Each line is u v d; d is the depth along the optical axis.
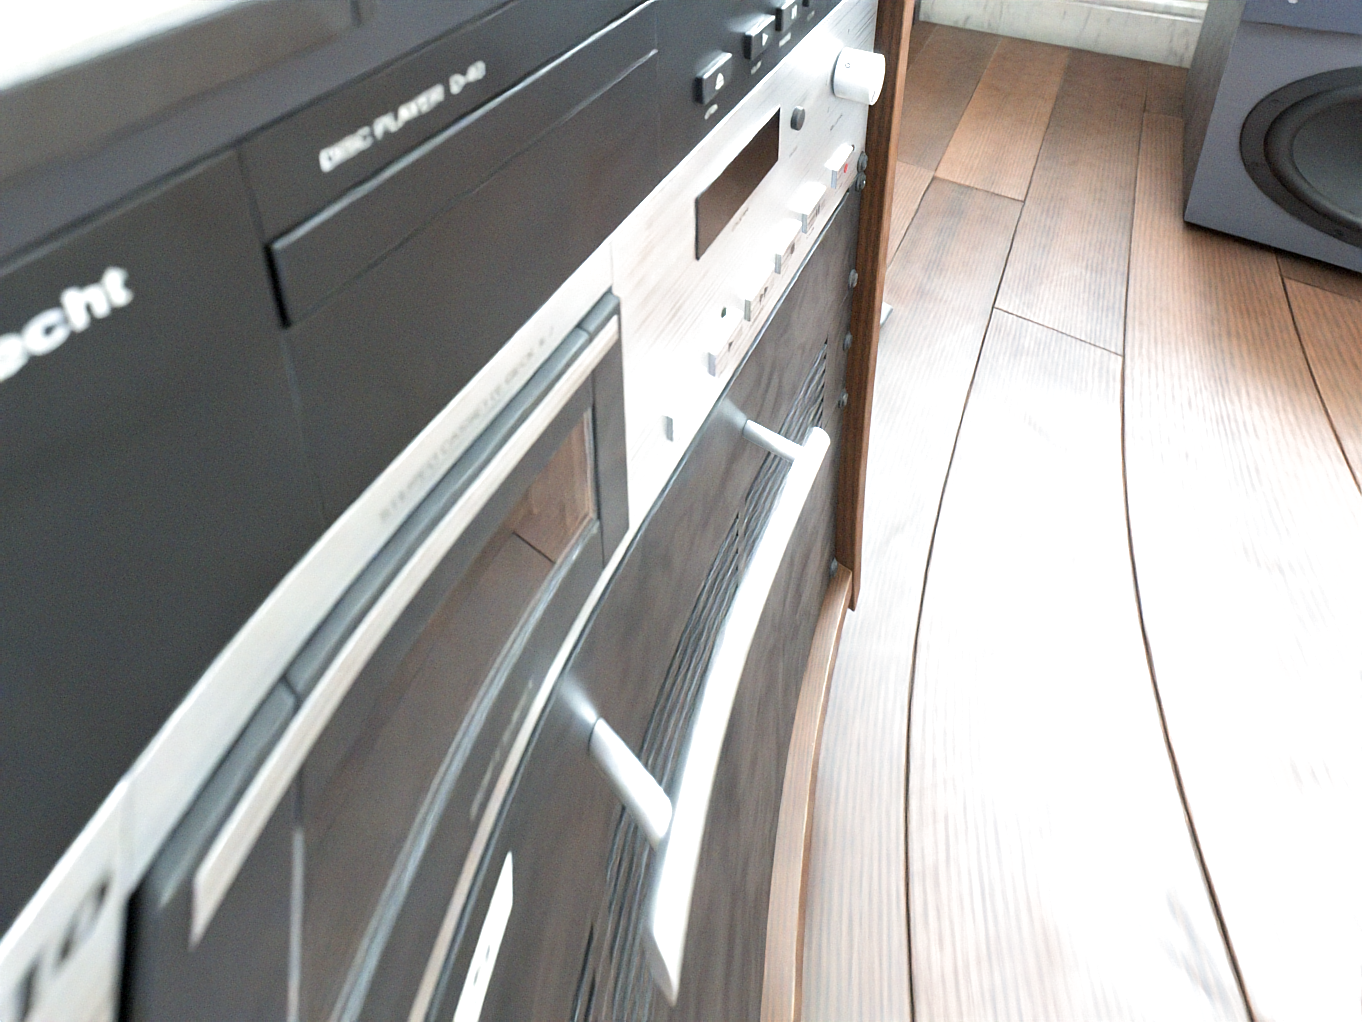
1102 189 1.237
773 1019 0.490
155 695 0.137
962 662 0.693
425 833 0.203
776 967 0.497
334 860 0.213
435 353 0.178
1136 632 0.726
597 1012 0.308
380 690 0.176
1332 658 0.744
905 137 1.391
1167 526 0.795
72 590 0.121
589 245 0.227
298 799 0.164
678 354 0.297
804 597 0.551
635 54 0.228
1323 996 0.629
